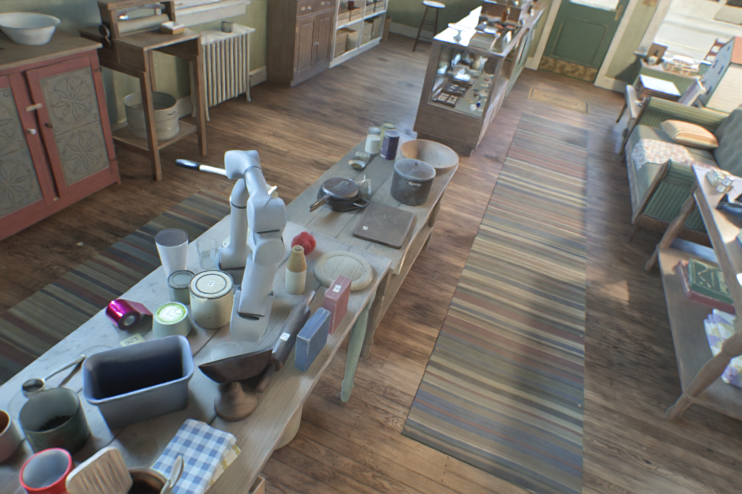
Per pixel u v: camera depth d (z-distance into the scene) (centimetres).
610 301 298.1
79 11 294.5
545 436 211.8
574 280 309.2
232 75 423.5
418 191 226.9
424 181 224.2
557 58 716.7
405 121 483.1
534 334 262.9
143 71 283.0
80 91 264.4
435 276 290.8
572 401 229.8
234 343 128.9
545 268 314.9
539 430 213.8
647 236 371.6
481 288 287.8
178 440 99.9
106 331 125.5
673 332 252.9
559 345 259.1
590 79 714.5
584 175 444.4
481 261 309.9
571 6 676.8
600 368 250.8
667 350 270.2
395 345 241.3
